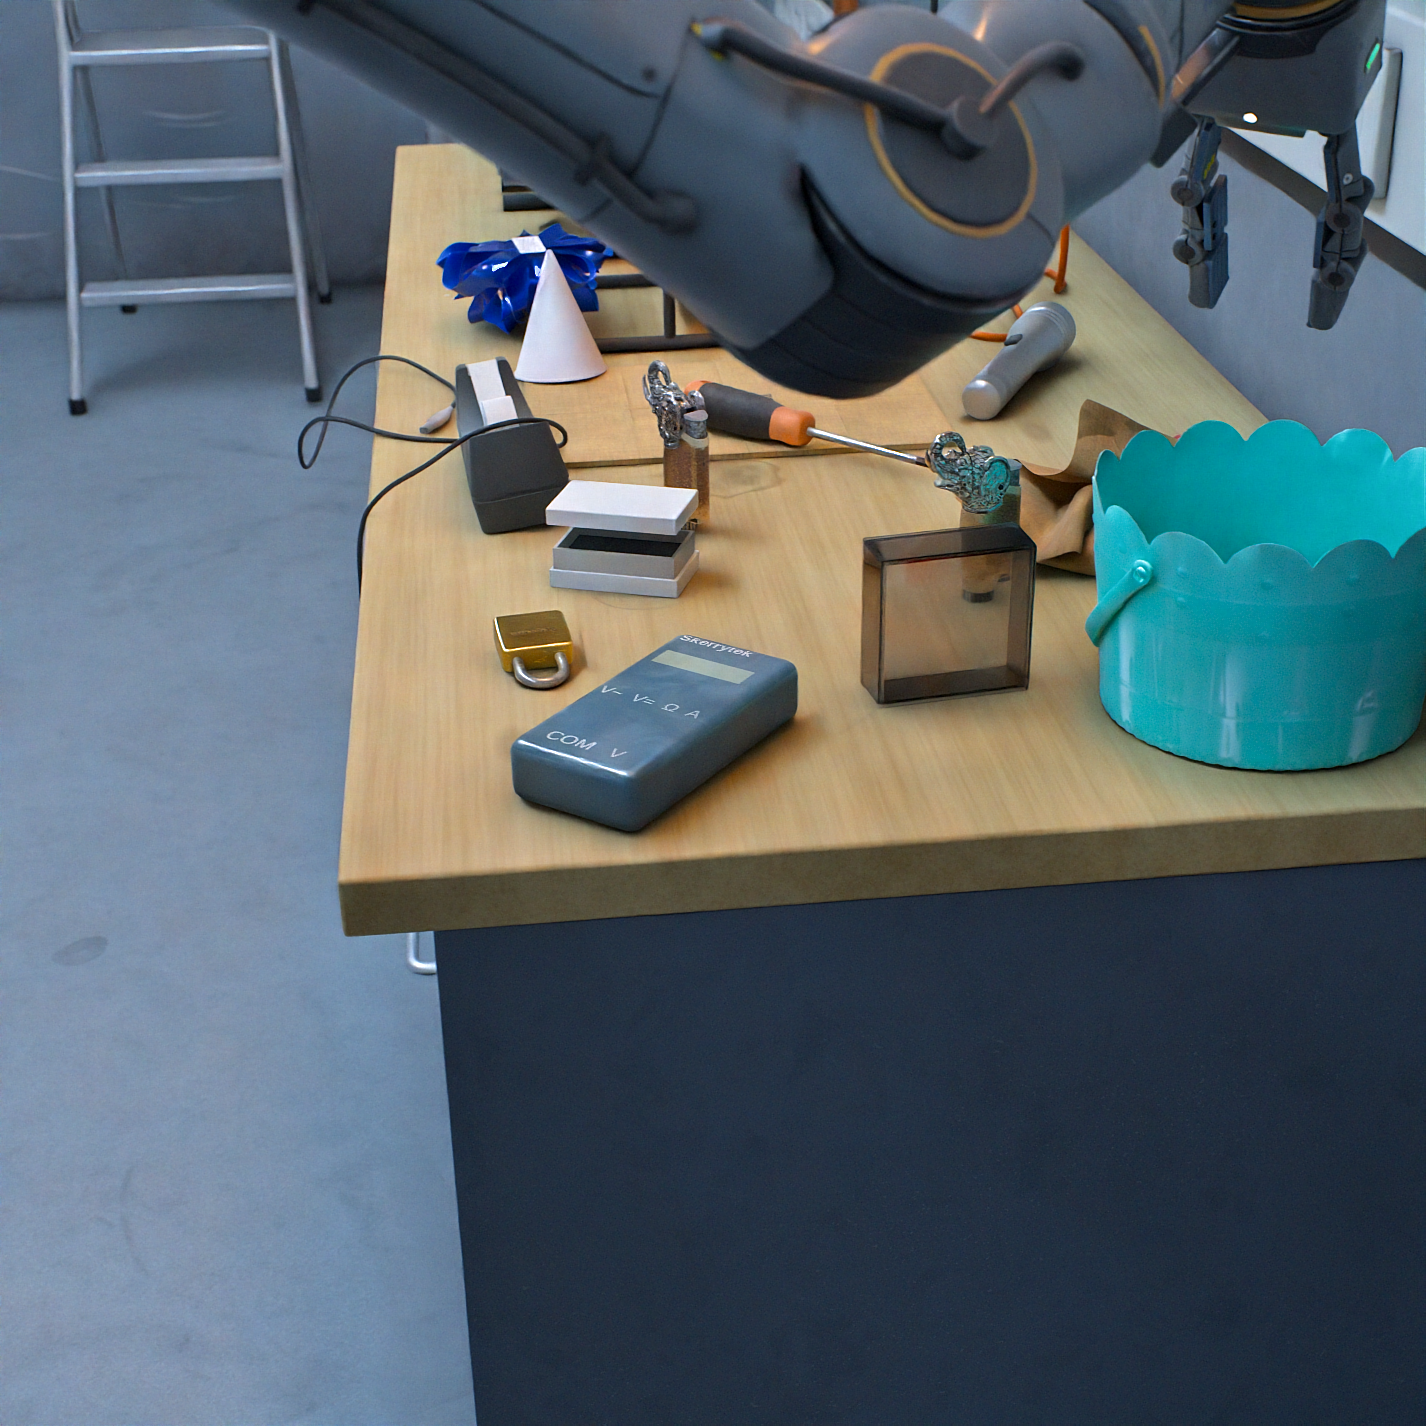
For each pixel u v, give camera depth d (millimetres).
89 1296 2102
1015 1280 1183
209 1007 2537
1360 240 964
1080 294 1880
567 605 1307
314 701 3251
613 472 1508
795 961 1076
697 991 1078
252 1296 2099
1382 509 1189
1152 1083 1134
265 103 5068
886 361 645
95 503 3996
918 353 644
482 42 571
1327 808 1073
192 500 4002
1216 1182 1168
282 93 4444
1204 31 753
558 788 1069
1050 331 1666
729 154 592
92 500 4010
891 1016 1097
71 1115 2358
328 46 579
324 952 2638
